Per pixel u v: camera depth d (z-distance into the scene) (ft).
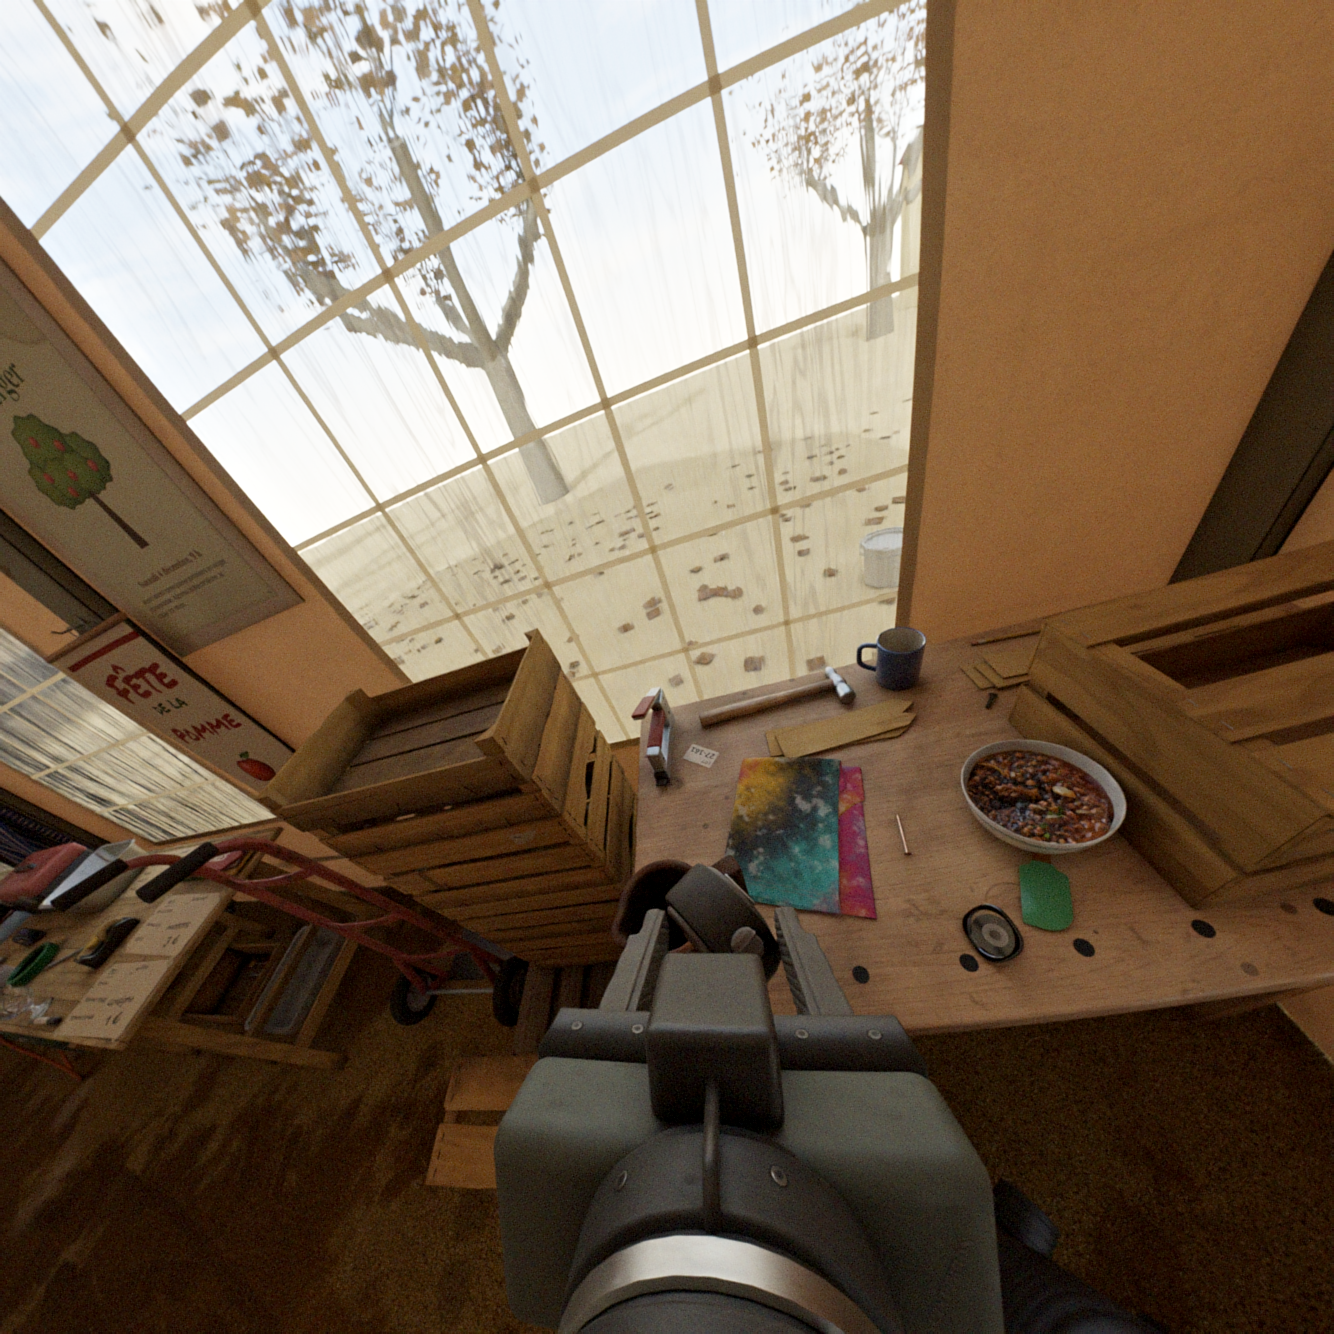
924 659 2.464
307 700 3.532
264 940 6.200
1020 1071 2.702
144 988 2.980
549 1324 0.247
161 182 1.477
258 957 5.914
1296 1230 1.821
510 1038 4.031
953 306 1.745
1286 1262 1.771
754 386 1.976
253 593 2.729
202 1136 4.130
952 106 1.346
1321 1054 2.195
